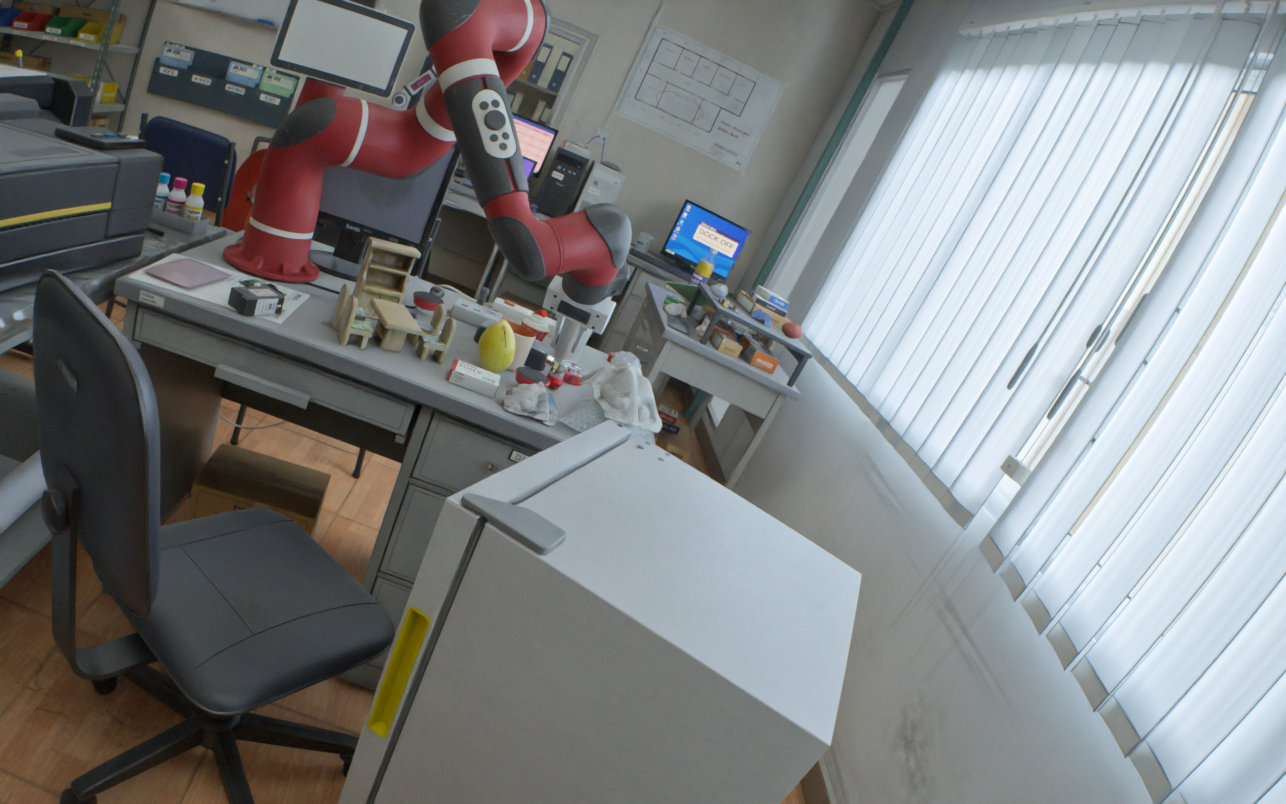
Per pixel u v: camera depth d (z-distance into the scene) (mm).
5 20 3071
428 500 1400
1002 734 1440
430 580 815
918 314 2146
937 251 2134
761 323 2617
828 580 1022
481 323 1553
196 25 3544
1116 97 1407
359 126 1220
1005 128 1892
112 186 1037
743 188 4140
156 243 1330
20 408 1599
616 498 936
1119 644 1150
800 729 706
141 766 1189
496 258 4050
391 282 1419
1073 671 1240
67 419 743
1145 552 1139
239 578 1141
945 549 1832
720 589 859
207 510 1780
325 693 1649
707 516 1014
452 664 848
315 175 1308
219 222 2070
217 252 1411
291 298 1344
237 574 1146
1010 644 1504
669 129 3958
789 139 3954
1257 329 959
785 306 2717
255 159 2790
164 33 3552
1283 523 872
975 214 1961
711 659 733
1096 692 1153
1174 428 1136
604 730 799
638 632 737
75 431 735
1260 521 920
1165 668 1038
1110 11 1440
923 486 2012
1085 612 1251
